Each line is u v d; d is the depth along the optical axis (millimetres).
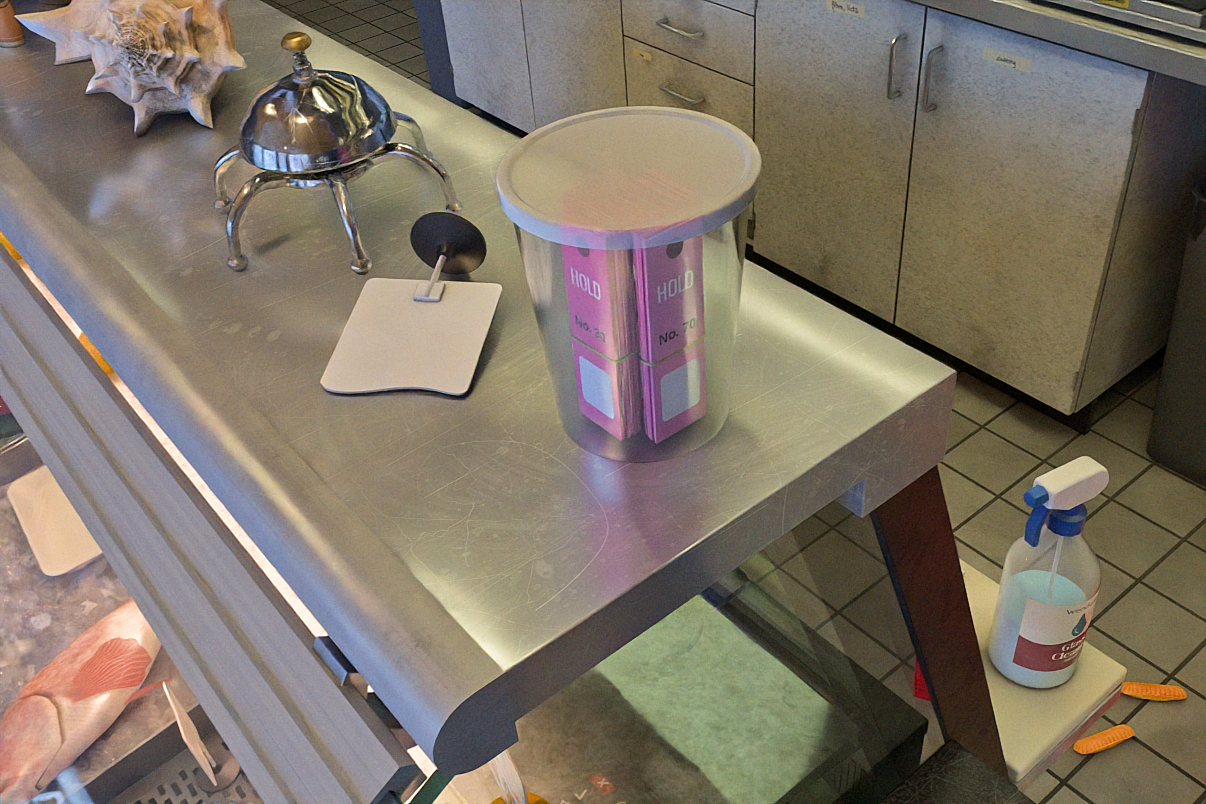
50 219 820
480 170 830
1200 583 2134
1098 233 2121
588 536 535
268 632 564
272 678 549
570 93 3298
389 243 759
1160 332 2477
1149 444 2391
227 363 665
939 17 2187
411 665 487
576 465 574
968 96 2214
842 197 2609
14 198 853
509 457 583
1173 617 2078
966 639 814
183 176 858
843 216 2634
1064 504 1005
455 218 687
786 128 2654
